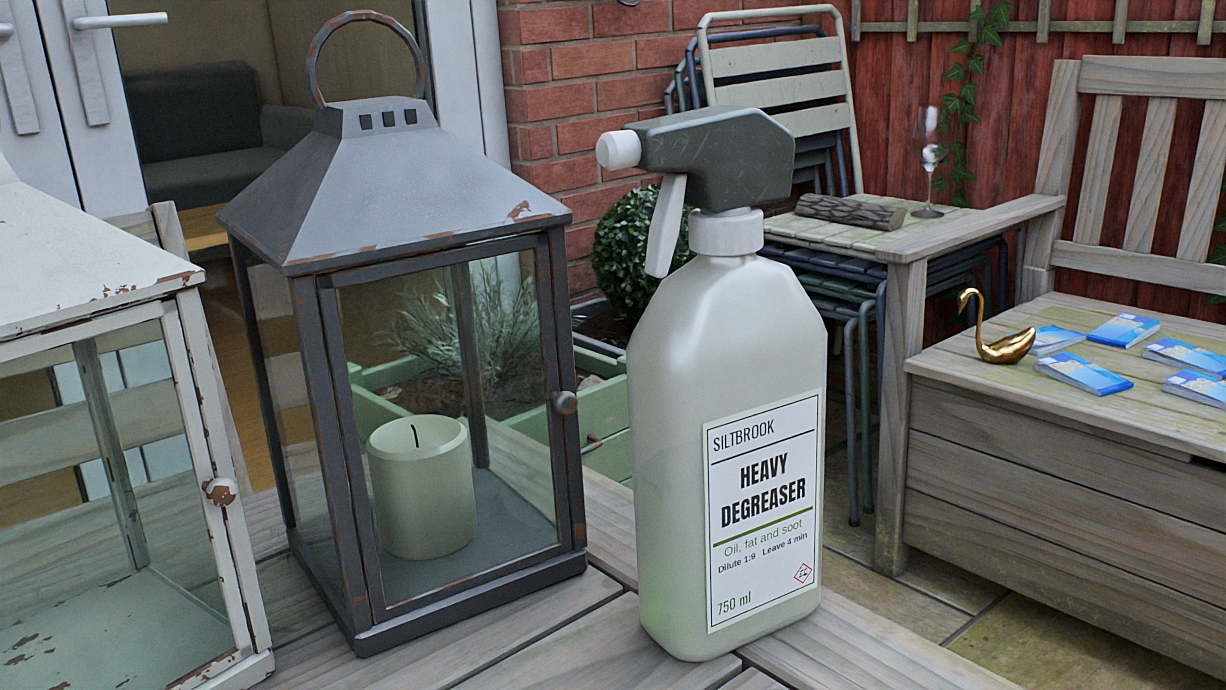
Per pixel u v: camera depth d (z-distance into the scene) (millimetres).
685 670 497
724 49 2020
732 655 506
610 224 1819
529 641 532
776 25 2328
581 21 1950
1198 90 1695
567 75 1959
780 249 2026
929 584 1801
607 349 1770
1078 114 1882
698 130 424
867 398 1894
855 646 507
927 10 2146
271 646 536
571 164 2018
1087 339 1697
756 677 489
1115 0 1844
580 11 1943
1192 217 1736
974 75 2091
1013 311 1865
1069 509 1526
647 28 2067
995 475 1614
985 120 2105
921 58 2187
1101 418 1414
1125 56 1781
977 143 2132
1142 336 1681
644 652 513
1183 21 1745
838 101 2386
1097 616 1536
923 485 1734
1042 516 1566
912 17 2145
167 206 918
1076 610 1563
